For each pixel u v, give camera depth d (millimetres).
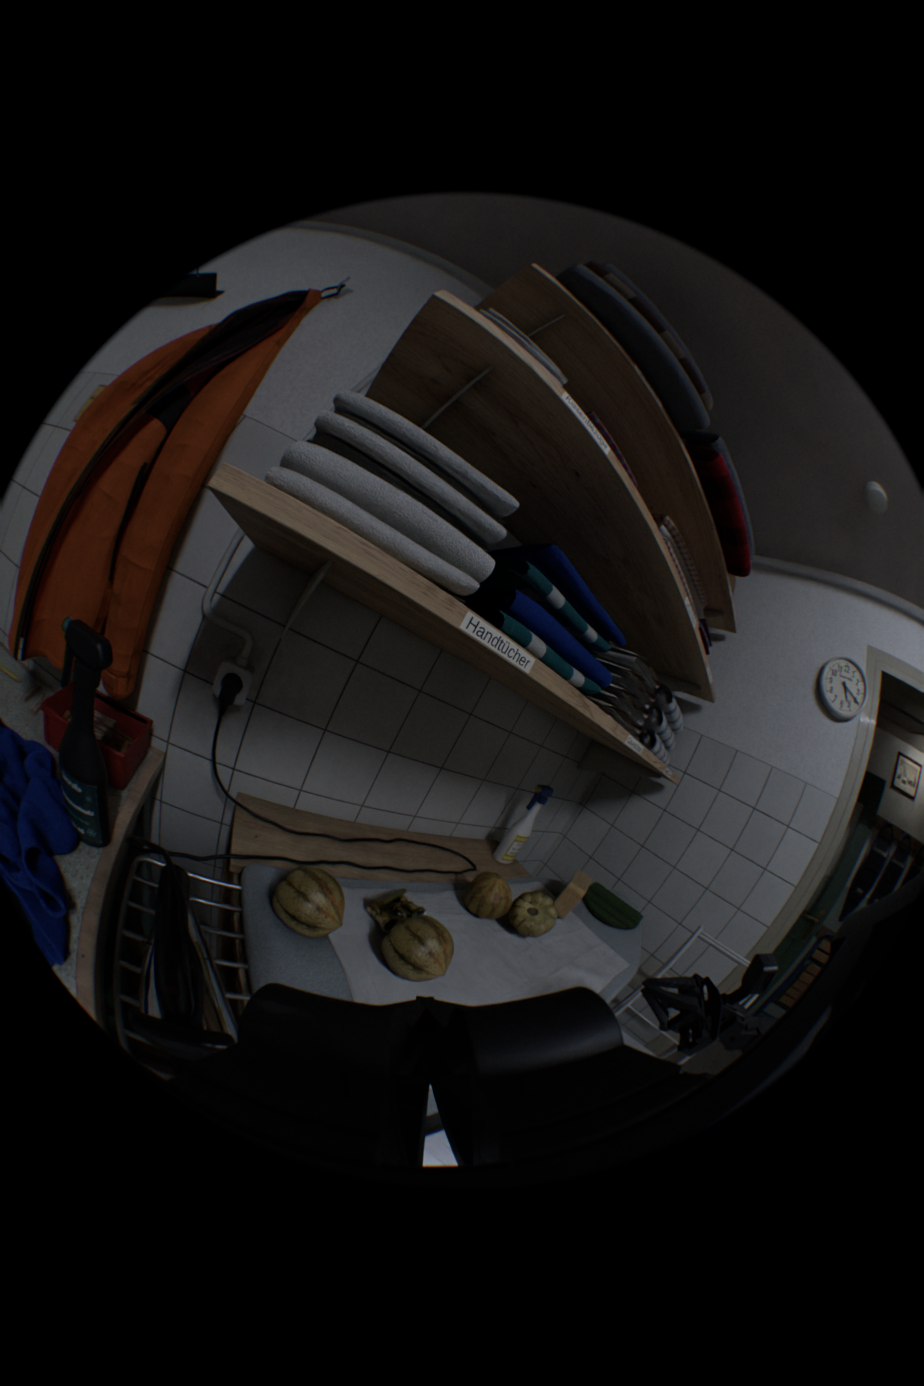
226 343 139
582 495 402
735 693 826
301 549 239
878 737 640
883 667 309
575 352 300
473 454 424
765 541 737
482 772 820
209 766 457
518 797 938
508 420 314
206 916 492
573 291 162
